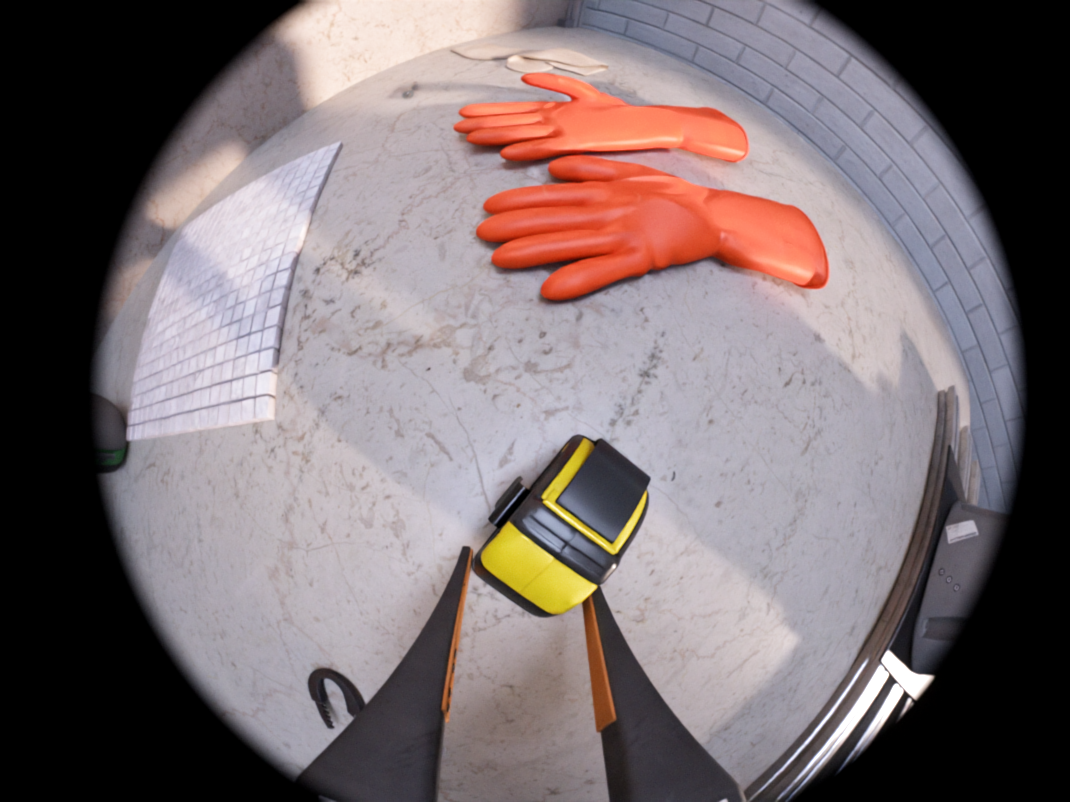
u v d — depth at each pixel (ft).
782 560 0.640
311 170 0.754
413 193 0.782
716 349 0.752
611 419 0.682
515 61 1.082
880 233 1.167
